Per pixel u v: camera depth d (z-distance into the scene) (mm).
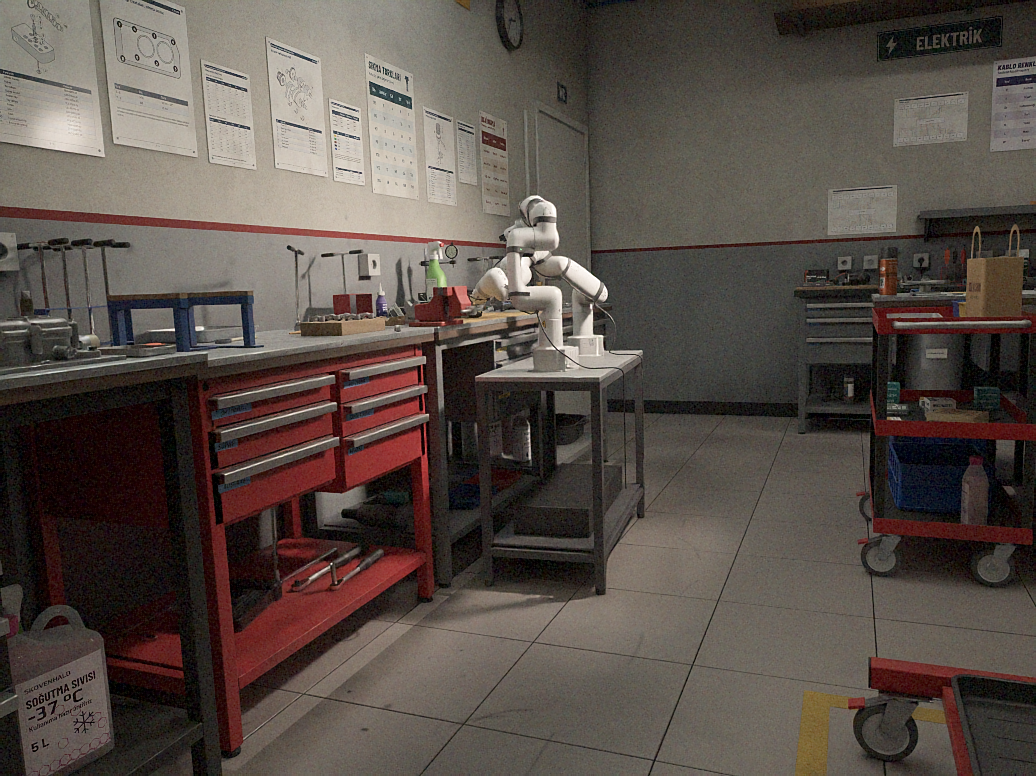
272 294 2715
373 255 3201
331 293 3024
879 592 2557
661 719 1868
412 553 2566
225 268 2508
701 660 2147
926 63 5089
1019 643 2181
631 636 2305
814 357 4987
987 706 1516
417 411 2501
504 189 4504
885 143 5236
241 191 2568
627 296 6004
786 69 5392
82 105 2029
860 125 5275
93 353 1405
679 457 4554
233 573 2441
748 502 3612
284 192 2763
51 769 1408
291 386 1892
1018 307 2439
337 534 2858
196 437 1677
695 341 5865
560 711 1918
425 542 2568
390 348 2357
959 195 5122
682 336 5895
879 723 1676
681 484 3962
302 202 2854
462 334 2719
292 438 1940
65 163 1992
